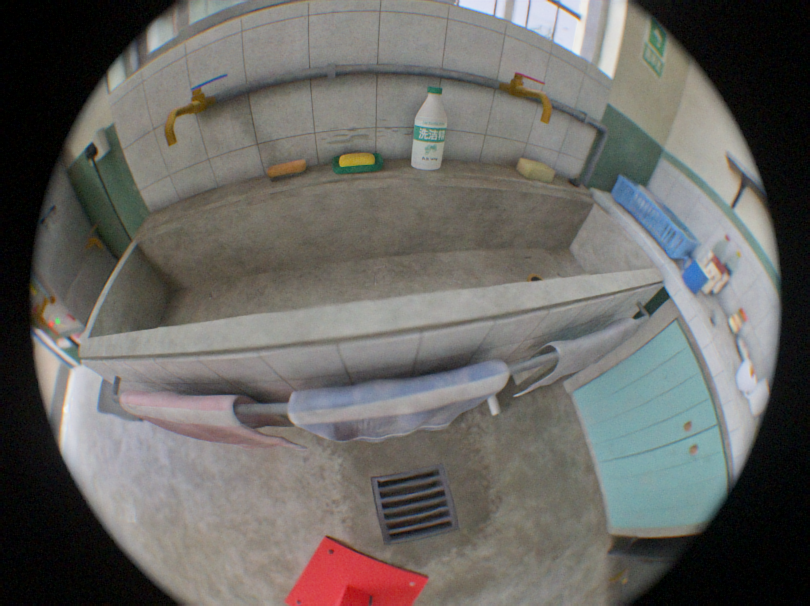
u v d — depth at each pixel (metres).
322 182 0.473
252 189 0.447
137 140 0.248
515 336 0.356
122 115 0.163
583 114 0.441
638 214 0.583
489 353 0.390
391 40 0.308
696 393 0.317
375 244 0.599
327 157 0.516
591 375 0.847
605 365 0.767
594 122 0.455
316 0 0.191
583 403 0.865
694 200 0.446
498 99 0.448
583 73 0.348
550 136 0.538
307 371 0.303
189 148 0.356
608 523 0.532
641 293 0.390
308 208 0.473
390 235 0.586
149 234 0.373
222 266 0.522
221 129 0.361
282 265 0.580
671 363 0.438
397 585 0.468
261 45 0.240
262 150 0.447
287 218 0.477
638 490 0.439
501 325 0.308
